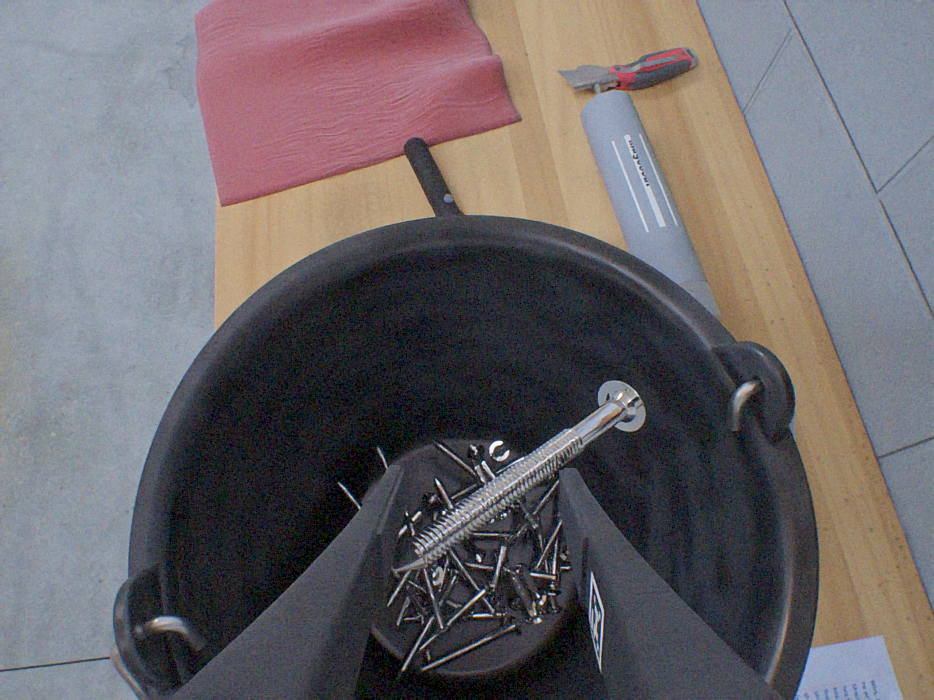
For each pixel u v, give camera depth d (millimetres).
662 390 362
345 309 363
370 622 120
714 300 573
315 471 450
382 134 698
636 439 408
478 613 494
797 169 634
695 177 680
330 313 358
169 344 1580
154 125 1842
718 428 328
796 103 621
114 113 1860
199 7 2026
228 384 320
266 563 382
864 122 533
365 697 394
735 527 318
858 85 533
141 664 239
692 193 672
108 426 1500
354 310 368
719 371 316
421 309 393
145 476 289
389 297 373
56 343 1581
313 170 680
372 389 449
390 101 714
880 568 529
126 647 237
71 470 1460
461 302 391
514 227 342
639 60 716
